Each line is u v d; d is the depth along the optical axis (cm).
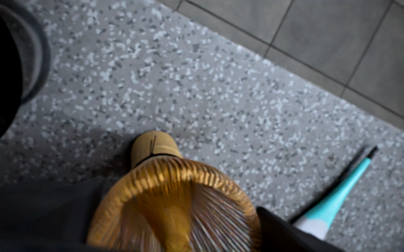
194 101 23.4
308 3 115.0
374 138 26.5
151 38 22.0
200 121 23.8
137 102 22.7
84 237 13.4
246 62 23.4
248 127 24.5
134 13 21.5
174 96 23.1
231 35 112.9
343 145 26.1
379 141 26.6
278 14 114.1
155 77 22.6
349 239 28.1
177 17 22.0
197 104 23.5
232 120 24.2
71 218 11.3
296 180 26.1
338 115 25.5
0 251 6.9
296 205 26.6
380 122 26.2
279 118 24.7
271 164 25.4
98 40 21.5
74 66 21.6
